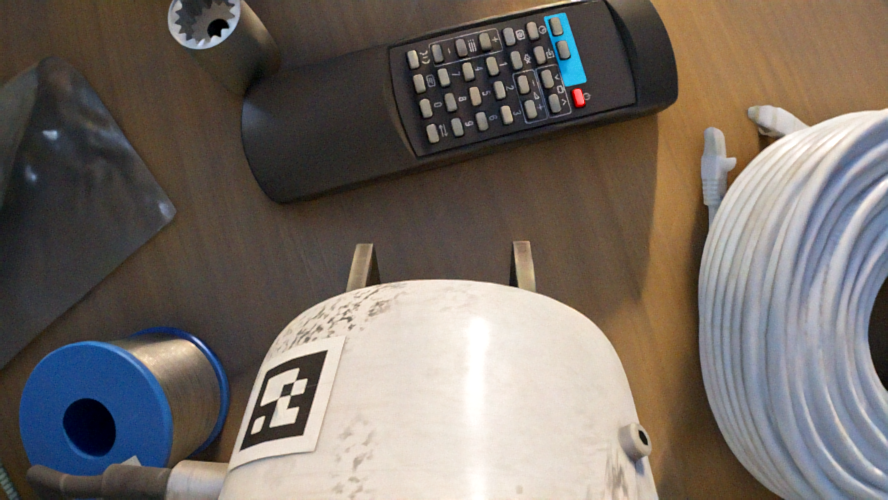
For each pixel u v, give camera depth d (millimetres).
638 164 220
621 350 215
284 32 223
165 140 220
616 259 217
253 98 204
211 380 202
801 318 162
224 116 220
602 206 219
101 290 216
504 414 73
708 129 210
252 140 202
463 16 223
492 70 202
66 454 158
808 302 163
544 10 206
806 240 160
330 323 91
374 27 223
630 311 216
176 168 219
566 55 203
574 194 219
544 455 69
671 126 221
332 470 68
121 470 89
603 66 204
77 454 163
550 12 205
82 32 223
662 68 203
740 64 223
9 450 211
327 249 217
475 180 219
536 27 203
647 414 214
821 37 224
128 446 158
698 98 222
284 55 222
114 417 159
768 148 206
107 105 221
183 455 184
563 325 91
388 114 200
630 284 217
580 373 83
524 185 219
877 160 162
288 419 77
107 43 222
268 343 215
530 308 91
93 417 176
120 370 160
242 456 78
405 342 82
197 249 217
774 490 186
